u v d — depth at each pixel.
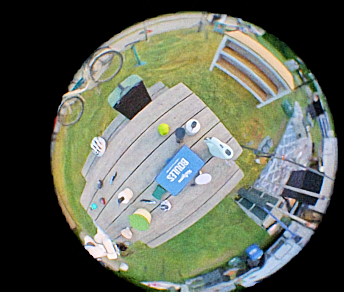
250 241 1.640
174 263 1.357
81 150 1.054
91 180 0.518
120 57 0.809
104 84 1.093
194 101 0.643
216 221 1.469
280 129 1.694
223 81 1.459
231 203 1.506
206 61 1.407
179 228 0.938
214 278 1.132
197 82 1.388
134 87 0.528
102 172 0.543
